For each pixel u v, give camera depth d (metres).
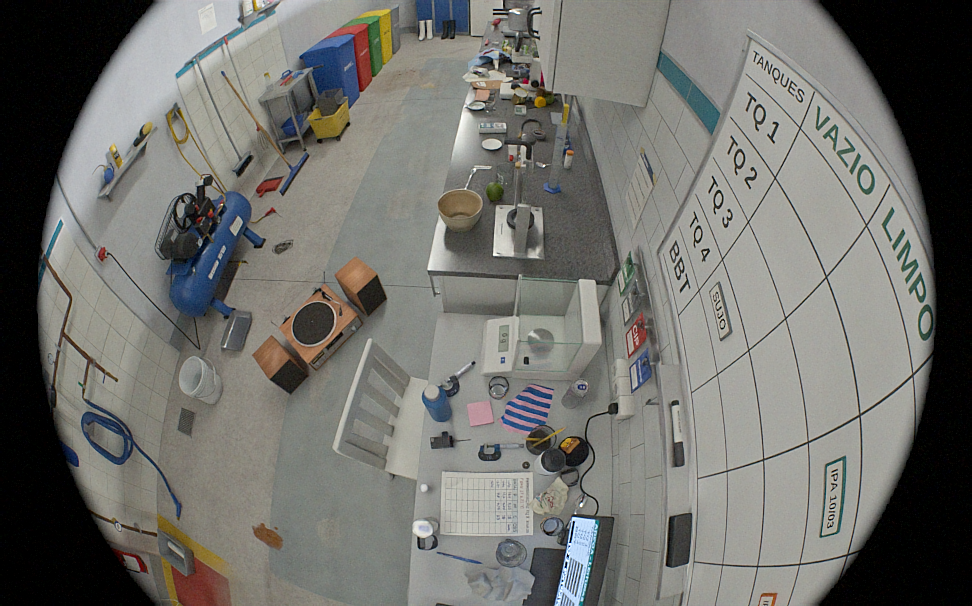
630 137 1.024
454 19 4.880
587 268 1.247
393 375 1.390
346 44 2.983
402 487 1.646
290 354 1.934
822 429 0.244
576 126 1.757
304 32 2.831
